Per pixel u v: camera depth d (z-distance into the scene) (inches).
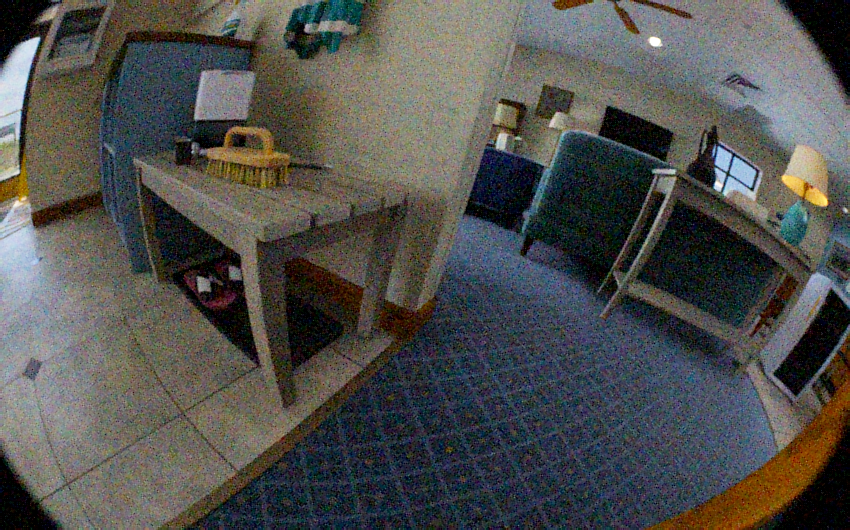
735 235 32.13
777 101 30.35
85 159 32.51
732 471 10.87
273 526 9.63
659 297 40.26
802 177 14.27
